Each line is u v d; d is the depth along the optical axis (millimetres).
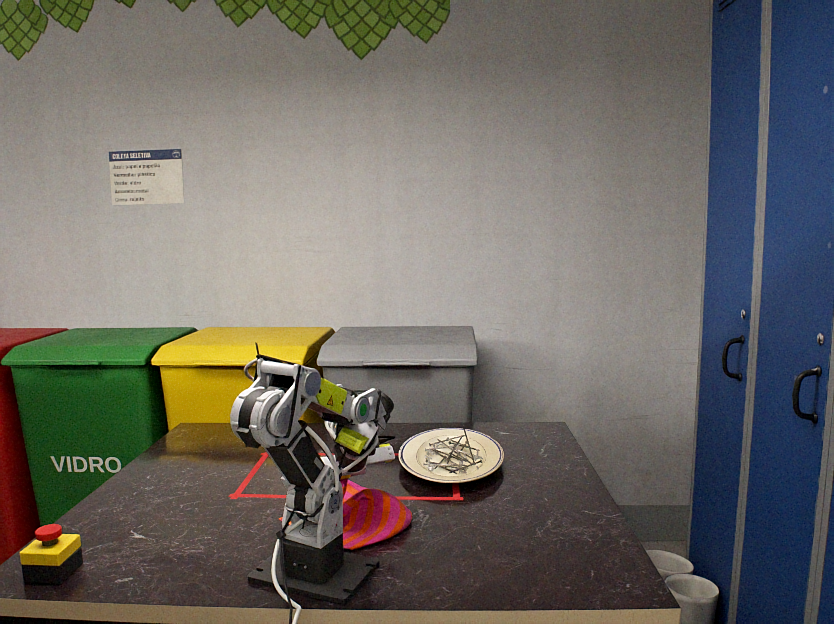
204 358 1934
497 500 1302
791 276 1240
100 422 1998
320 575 988
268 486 1387
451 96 2364
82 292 2548
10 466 2084
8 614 958
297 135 2415
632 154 2357
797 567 1208
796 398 1148
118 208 2492
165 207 2481
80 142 2464
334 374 1924
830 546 1098
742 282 1460
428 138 2390
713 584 1590
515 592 972
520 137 2371
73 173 2482
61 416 1998
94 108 2442
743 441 1455
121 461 2020
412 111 2380
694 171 2352
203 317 2534
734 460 1503
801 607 1189
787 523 1251
